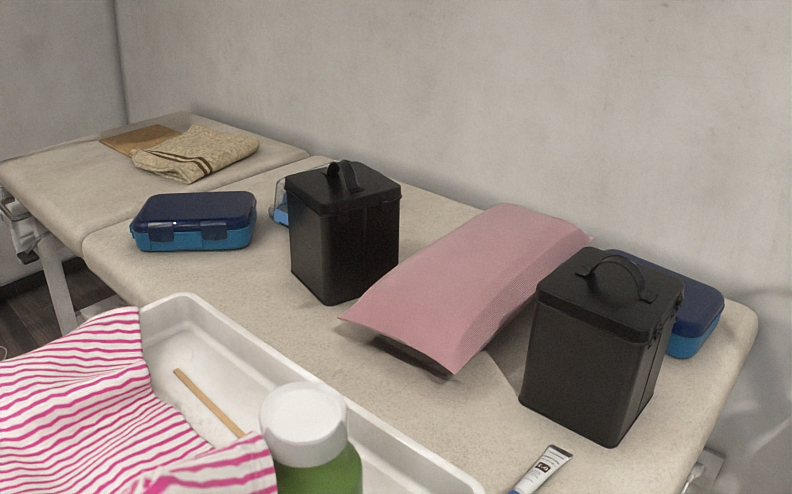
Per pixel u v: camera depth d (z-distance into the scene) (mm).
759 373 939
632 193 1012
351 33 1338
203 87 1834
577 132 1047
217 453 281
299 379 474
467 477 377
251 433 315
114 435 439
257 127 1703
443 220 1149
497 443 643
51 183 1324
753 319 856
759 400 951
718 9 807
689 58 865
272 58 1557
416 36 1218
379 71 1320
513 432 658
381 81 1326
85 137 1641
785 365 900
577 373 628
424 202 1224
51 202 1228
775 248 862
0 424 416
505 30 1075
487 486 589
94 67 2122
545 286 630
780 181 826
